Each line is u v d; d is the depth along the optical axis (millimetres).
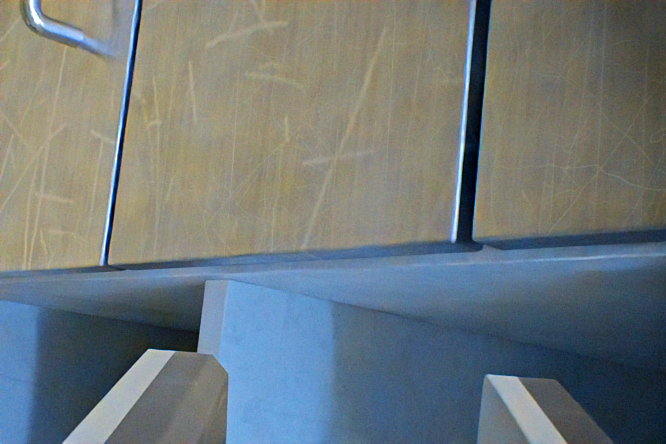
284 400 450
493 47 296
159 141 443
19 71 591
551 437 76
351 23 351
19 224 550
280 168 368
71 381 794
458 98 303
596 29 267
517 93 285
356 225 330
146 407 79
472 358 543
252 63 396
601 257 275
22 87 583
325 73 357
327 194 344
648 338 473
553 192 269
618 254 271
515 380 95
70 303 702
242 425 433
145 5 478
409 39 325
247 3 407
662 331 436
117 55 492
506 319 463
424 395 515
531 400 87
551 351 594
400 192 316
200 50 429
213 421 89
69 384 793
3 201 574
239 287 435
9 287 624
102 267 472
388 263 341
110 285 529
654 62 251
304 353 460
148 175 446
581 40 271
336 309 475
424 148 311
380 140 328
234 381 431
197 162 415
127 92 481
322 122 354
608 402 634
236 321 434
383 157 325
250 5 404
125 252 450
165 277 457
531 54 284
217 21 423
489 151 289
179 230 417
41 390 776
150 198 441
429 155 309
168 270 454
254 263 393
